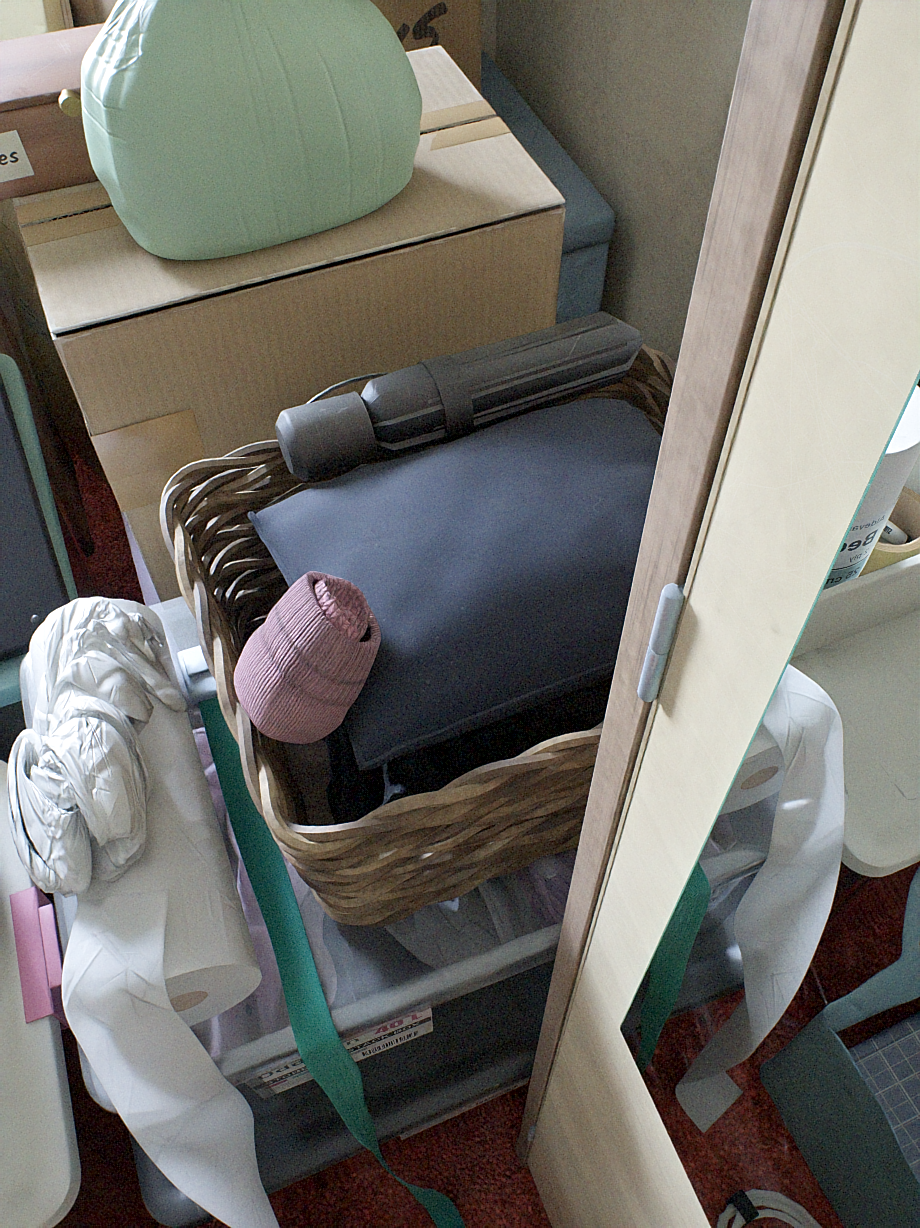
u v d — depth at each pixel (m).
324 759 0.732
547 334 0.658
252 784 0.529
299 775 0.725
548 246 0.786
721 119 1.119
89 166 0.763
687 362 0.206
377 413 0.626
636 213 1.362
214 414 0.783
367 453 0.634
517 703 0.561
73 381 0.713
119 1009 0.568
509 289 0.803
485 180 0.773
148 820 0.620
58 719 0.630
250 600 0.749
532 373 0.646
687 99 1.168
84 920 0.591
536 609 0.550
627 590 0.562
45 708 0.665
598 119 1.379
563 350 0.652
